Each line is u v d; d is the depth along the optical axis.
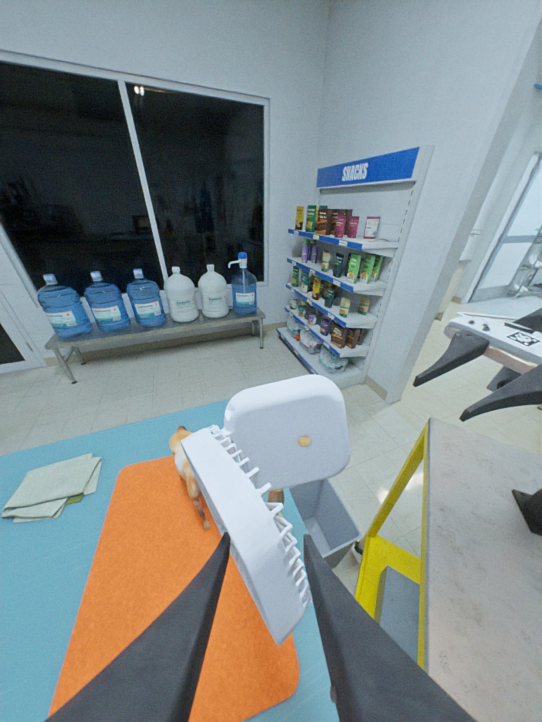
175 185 2.027
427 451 0.567
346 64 1.736
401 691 0.051
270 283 2.758
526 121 2.921
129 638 0.317
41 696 0.281
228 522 0.088
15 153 1.623
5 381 2.130
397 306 1.715
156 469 0.519
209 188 2.126
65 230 1.915
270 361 2.487
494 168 1.151
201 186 2.097
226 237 2.384
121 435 0.596
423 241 1.450
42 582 0.364
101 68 1.553
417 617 0.733
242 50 1.732
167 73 1.655
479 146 1.118
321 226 1.850
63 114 1.614
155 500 0.465
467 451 0.555
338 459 0.184
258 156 2.139
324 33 1.847
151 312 2.106
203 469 0.111
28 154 1.646
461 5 1.084
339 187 1.936
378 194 1.626
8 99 1.503
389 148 1.544
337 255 1.774
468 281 3.941
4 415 1.795
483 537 0.410
